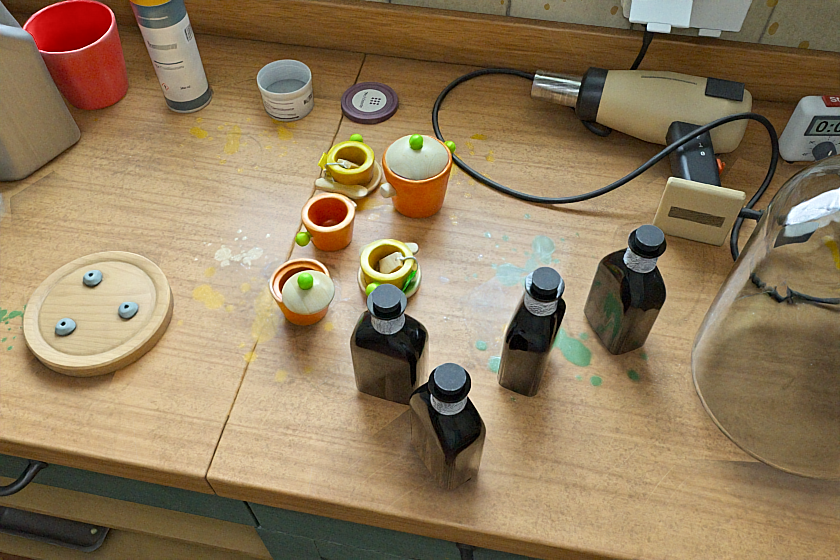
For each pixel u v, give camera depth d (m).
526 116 0.887
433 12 0.898
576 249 0.761
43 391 0.664
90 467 0.652
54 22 0.873
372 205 0.799
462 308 0.717
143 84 0.925
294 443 0.633
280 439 0.635
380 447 0.630
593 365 0.678
